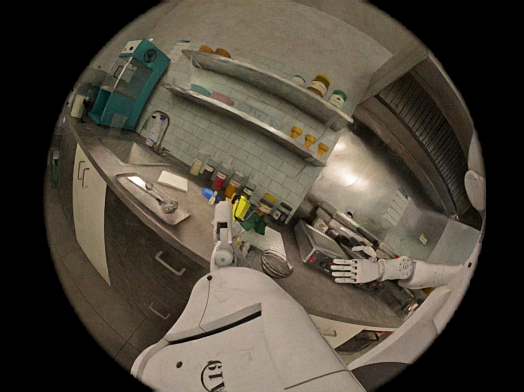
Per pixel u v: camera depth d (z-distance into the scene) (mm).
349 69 808
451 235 973
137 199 366
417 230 1006
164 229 363
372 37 658
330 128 925
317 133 940
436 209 944
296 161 989
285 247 706
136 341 401
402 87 568
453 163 606
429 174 844
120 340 327
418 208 967
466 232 883
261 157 1000
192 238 407
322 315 384
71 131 348
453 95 191
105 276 509
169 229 376
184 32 783
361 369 80
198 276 405
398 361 58
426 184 916
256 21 749
